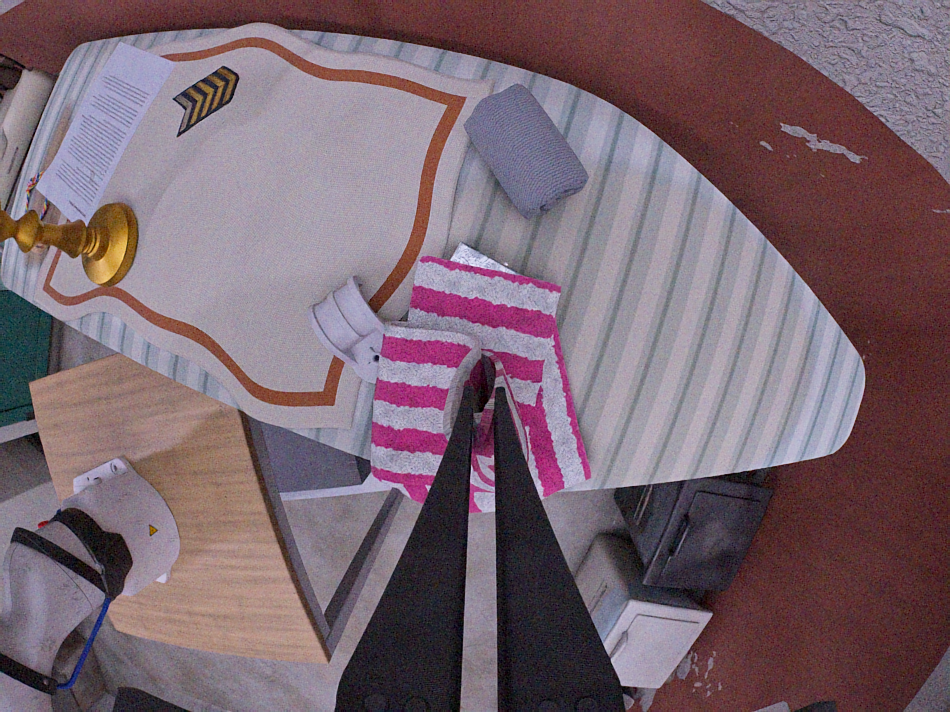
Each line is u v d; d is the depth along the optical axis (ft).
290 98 1.033
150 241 1.077
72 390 1.400
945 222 0.764
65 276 1.092
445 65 1.022
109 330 1.106
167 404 1.389
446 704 0.194
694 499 2.593
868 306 1.813
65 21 0.888
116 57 1.012
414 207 1.058
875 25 0.399
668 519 2.649
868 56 0.485
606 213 1.052
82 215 1.067
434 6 0.936
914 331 1.713
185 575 1.460
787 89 0.750
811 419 1.087
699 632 2.712
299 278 1.078
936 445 1.390
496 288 1.013
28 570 0.704
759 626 2.248
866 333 2.194
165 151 1.050
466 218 1.060
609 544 3.784
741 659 2.234
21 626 0.576
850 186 0.969
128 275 1.087
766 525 2.679
